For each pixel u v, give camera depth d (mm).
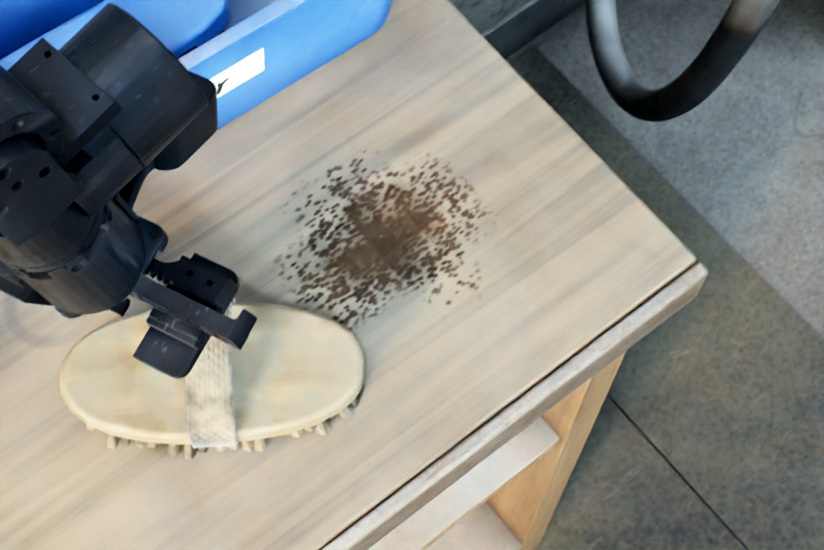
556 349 954
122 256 683
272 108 1024
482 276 974
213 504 907
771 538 1813
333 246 980
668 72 2087
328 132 1017
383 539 1287
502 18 1997
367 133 1017
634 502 1828
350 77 1036
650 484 1838
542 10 2050
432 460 923
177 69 620
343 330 914
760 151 2037
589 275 976
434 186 1001
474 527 1699
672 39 2112
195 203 992
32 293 749
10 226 574
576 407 1245
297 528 902
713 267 1962
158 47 616
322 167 1006
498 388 942
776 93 2082
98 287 682
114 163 622
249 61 950
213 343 875
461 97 1031
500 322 961
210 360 870
